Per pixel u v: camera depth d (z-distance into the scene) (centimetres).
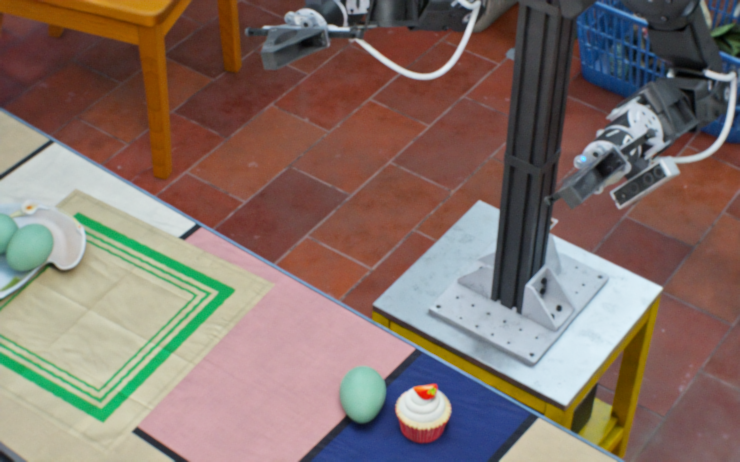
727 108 198.3
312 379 192.8
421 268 244.1
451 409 189.5
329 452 183.9
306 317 201.0
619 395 258.7
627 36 369.6
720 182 334.3
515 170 217.2
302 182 331.2
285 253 314.4
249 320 200.4
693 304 305.3
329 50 368.3
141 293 203.6
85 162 224.1
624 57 346.8
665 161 177.4
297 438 185.4
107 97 353.0
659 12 183.4
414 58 366.5
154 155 327.0
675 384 288.8
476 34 374.7
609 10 338.0
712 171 337.1
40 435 184.5
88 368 193.1
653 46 191.6
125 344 196.5
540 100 207.3
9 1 313.0
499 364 228.8
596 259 246.5
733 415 282.9
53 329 198.1
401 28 376.0
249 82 358.1
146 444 184.1
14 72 360.1
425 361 195.5
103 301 202.3
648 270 312.5
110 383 191.3
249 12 380.2
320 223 321.6
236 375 193.0
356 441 185.3
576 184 170.2
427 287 240.9
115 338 197.2
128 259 208.5
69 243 209.5
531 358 228.5
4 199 217.5
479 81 360.3
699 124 192.3
